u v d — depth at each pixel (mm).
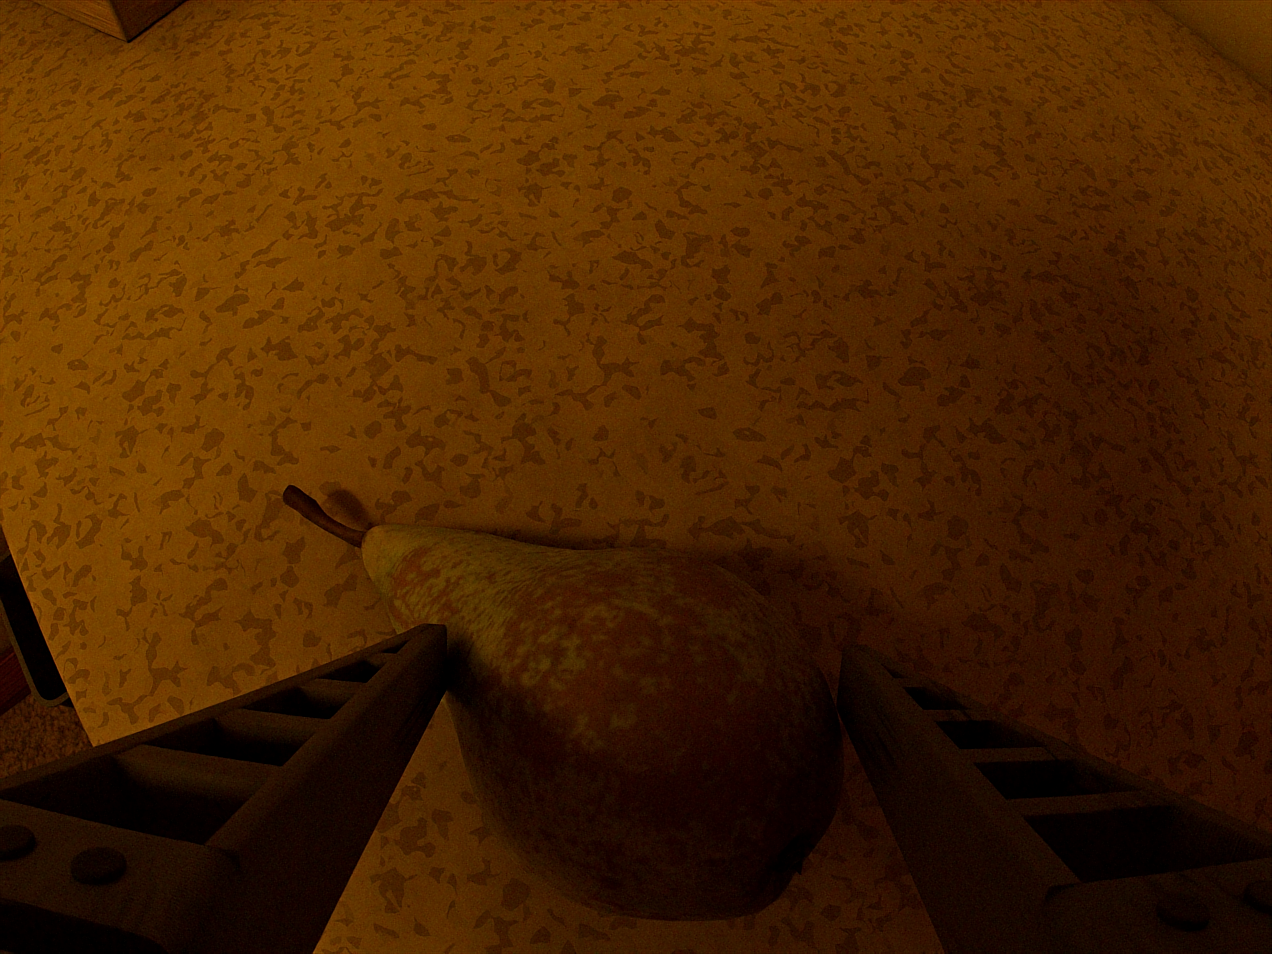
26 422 184
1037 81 257
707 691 108
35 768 65
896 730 101
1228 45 281
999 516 186
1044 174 236
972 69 256
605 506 182
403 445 186
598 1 259
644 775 104
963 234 222
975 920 70
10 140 228
